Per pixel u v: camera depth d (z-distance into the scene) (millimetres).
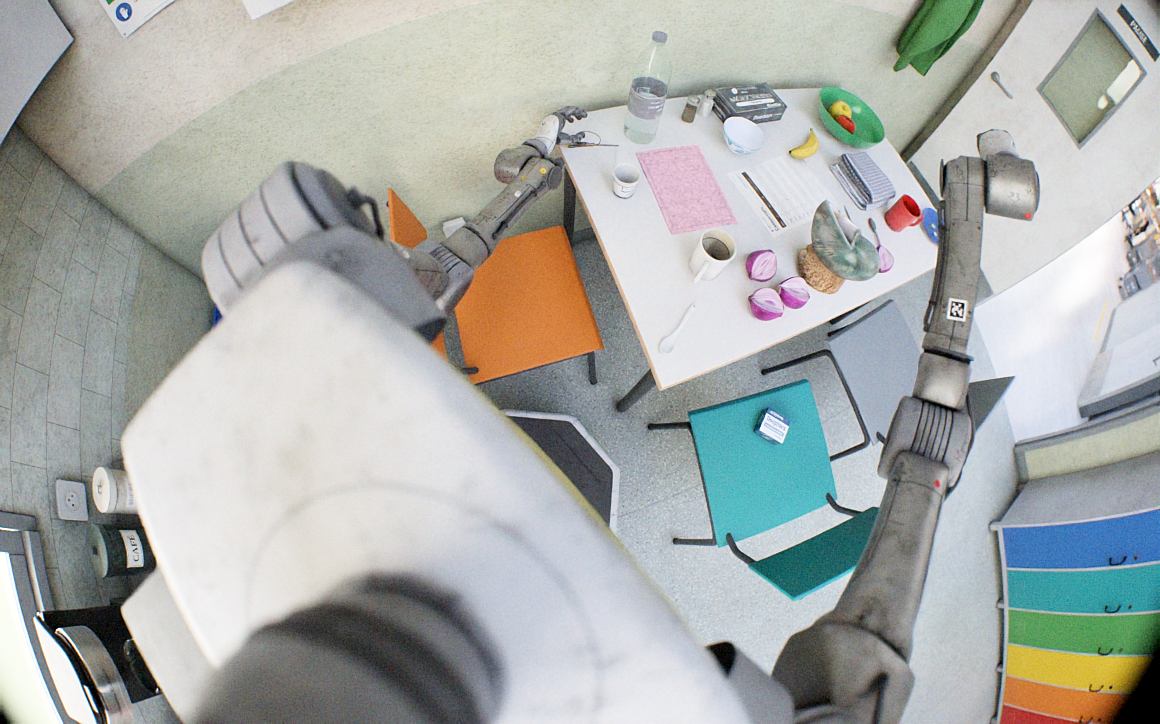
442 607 96
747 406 1029
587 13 754
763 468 966
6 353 243
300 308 130
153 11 328
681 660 91
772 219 897
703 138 989
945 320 326
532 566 103
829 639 168
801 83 1118
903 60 905
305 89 682
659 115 884
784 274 844
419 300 207
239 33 489
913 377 1048
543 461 145
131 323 671
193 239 874
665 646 93
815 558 653
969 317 301
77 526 326
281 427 115
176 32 400
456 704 61
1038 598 677
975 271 298
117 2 255
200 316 992
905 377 1049
